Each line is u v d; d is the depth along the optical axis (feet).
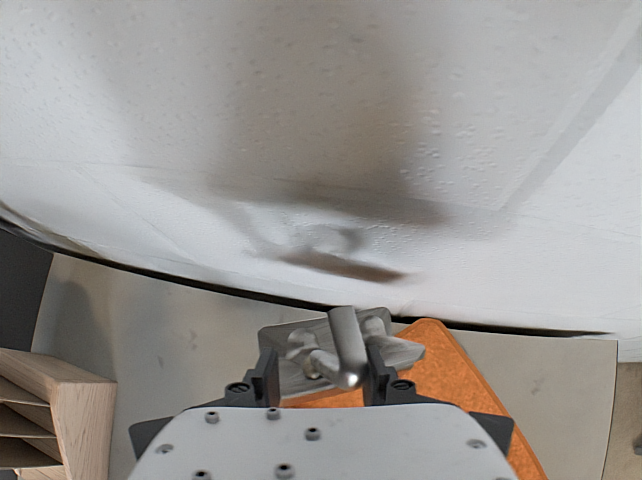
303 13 0.218
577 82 0.213
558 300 0.819
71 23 0.230
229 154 0.421
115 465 1.177
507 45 0.205
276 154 0.405
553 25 0.178
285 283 1.137
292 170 0.435
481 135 0.304
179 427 0.297
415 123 0.310
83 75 0.298
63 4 0.208
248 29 0.237
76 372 1.206
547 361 1.234
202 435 0.282
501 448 0.309
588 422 1.115
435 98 0.274
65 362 1.323
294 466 0.236
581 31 0.173
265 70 0.278
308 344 0.782
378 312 0.867
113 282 1.475
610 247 0.459
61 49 0.260
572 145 0.278
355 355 0.497
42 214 0.938
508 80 0.235
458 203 0.441
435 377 1.254
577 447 1.083
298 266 0.888
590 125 0.246
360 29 0.224
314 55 0.255
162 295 1.442
